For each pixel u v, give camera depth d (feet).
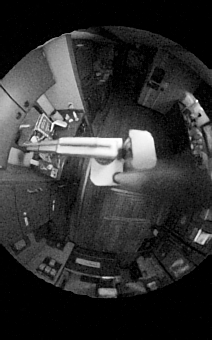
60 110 2.951
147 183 0.282
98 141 1.332
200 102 1.875
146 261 2.828
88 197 5.252
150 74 2.917
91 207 5.118
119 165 1.793
